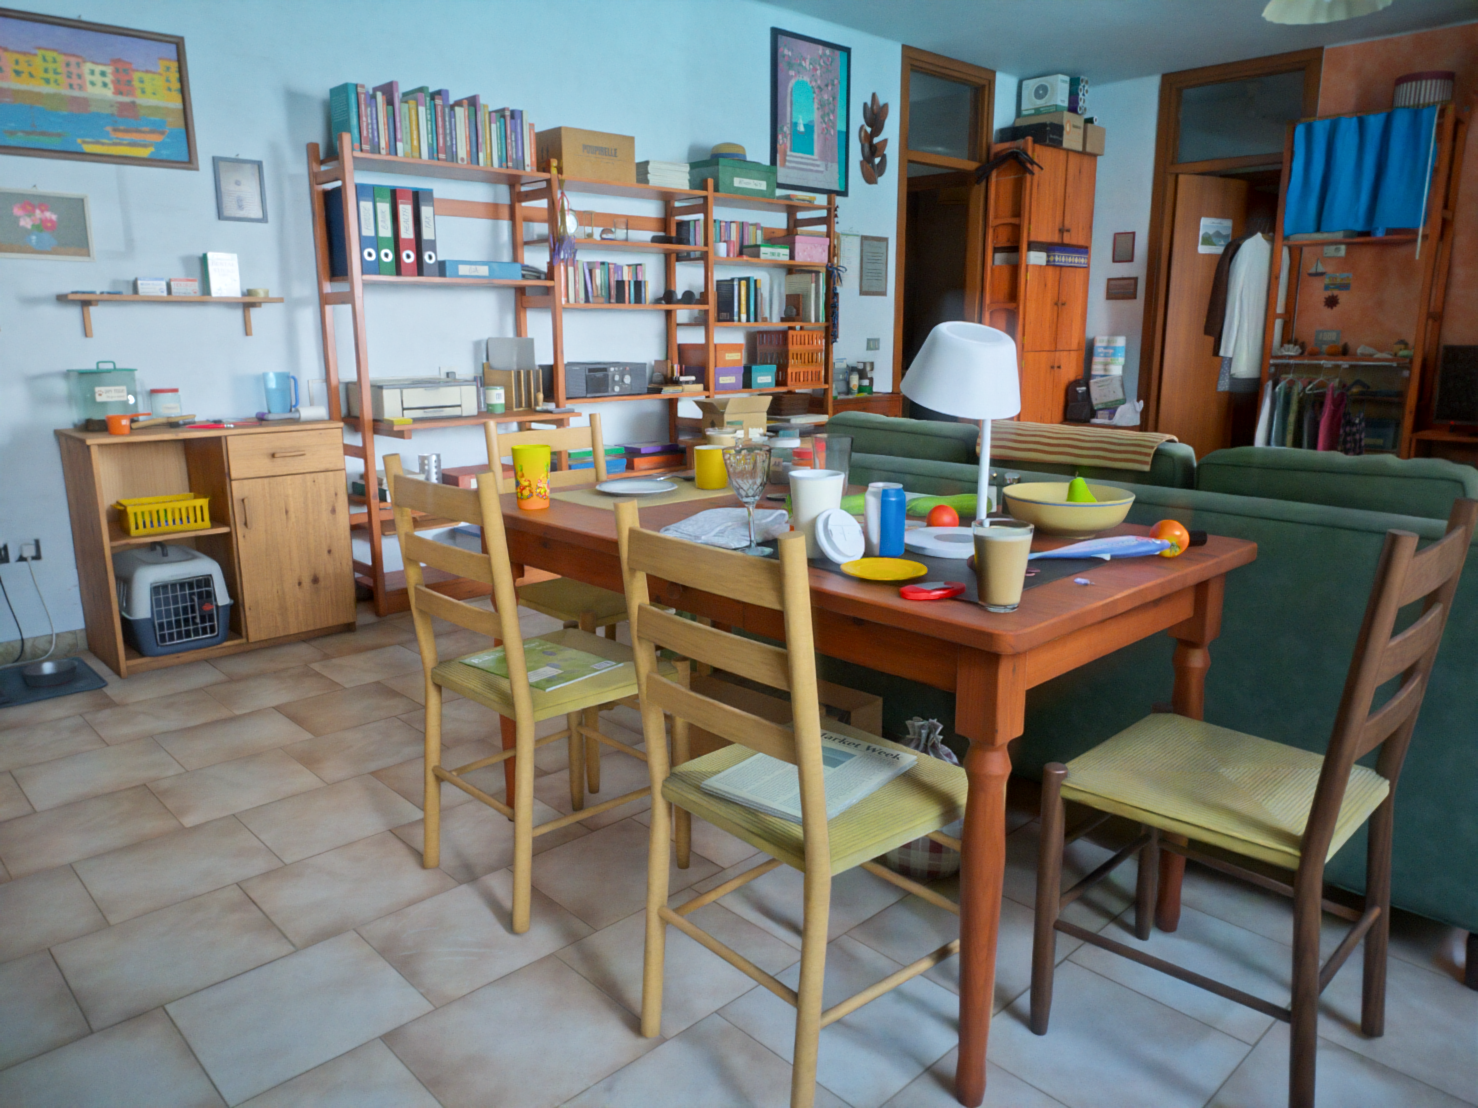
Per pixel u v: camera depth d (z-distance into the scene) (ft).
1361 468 6.390
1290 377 19.887
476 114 13.398
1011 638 4.264
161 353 12.171
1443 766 5.697
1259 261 20.614
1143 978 6.012
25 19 10.781
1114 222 23.961
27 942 6.372
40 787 8.504
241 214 12.513
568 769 8.836
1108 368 24.075
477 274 13.669
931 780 5.138
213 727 9.767
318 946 6.327
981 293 23.252
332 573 12.426
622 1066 5.306
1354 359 19.871
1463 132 18.902
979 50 20.735
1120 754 5.441
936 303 41.386
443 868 7.233
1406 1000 5.814
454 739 9.475
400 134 12.737
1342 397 19.756
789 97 18.310
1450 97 18.670
